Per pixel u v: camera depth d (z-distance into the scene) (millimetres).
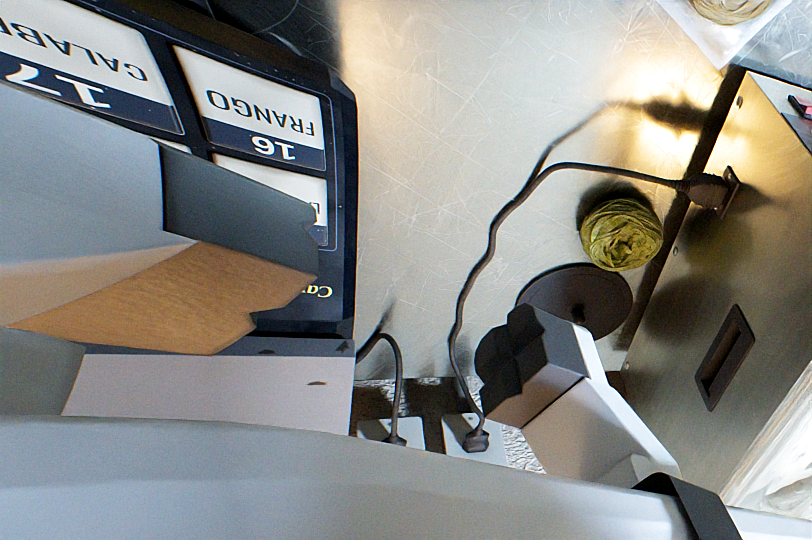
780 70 645
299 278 72
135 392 401
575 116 586
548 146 598
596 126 605
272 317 414
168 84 379
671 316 758
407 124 521
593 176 649
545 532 66
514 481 68
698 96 628
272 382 422
